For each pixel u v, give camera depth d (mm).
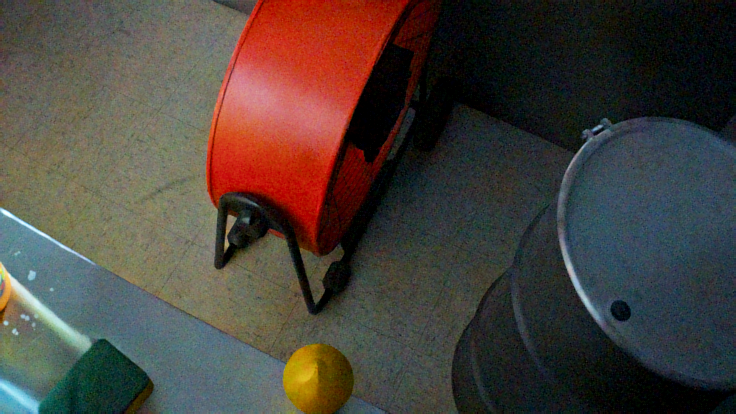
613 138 1087
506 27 1722
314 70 1120
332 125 1125
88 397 571
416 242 1771
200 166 1812
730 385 870
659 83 1639
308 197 1194
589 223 1002
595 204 1021
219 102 1158
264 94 1139
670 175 1068
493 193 1875
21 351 613
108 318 643
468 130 1976
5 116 1820
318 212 1203
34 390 596
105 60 1960
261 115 1149
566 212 983
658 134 1110
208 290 1638
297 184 1186
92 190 1736
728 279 980
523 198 1879
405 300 1685
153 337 640
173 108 1898
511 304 1195
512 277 1176
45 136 1802
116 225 1694
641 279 963
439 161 1908
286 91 1131
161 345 637
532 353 1107
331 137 1130
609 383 981
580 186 1034
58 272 660
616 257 977
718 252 1003
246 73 1139
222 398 619
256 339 1590
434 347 1631
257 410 618
